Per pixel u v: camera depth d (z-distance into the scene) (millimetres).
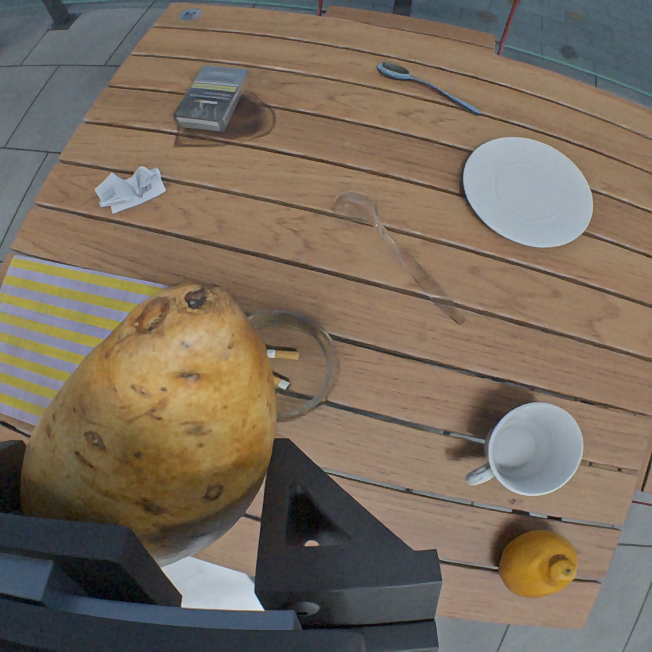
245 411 88
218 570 494
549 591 353
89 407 85
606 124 540
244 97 538
